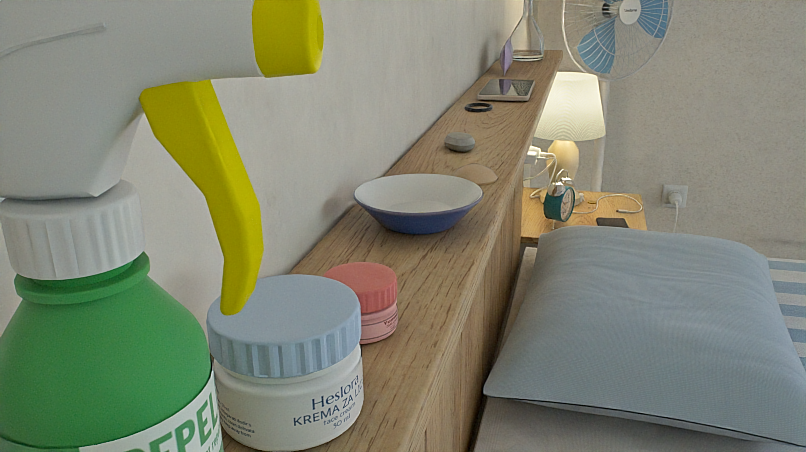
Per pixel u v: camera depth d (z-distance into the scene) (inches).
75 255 6.46
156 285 7.48
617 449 38.21
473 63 45.56
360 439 11.86
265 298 12.15
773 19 86.89
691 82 91.73
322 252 19.44
